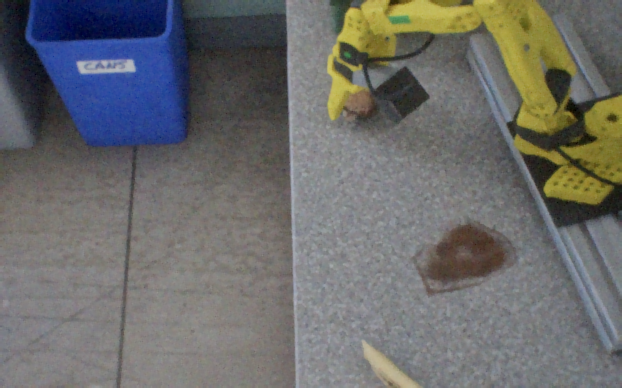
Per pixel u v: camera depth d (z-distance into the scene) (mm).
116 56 1864
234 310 1965
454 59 1139
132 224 2072
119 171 2141
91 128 2100
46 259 2036
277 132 2182
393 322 974
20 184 2131
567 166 987
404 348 960
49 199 2109
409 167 1065
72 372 1908
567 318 971
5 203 2107
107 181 2129
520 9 850
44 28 1919
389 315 978
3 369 1915
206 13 2201
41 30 1898
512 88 1075
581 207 982
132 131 2116
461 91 1115
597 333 962
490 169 1061
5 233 2070
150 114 2056
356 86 1025
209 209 2086
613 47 1141
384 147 1079
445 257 1008
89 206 2098
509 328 967
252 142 2170
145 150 2167
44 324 1961
